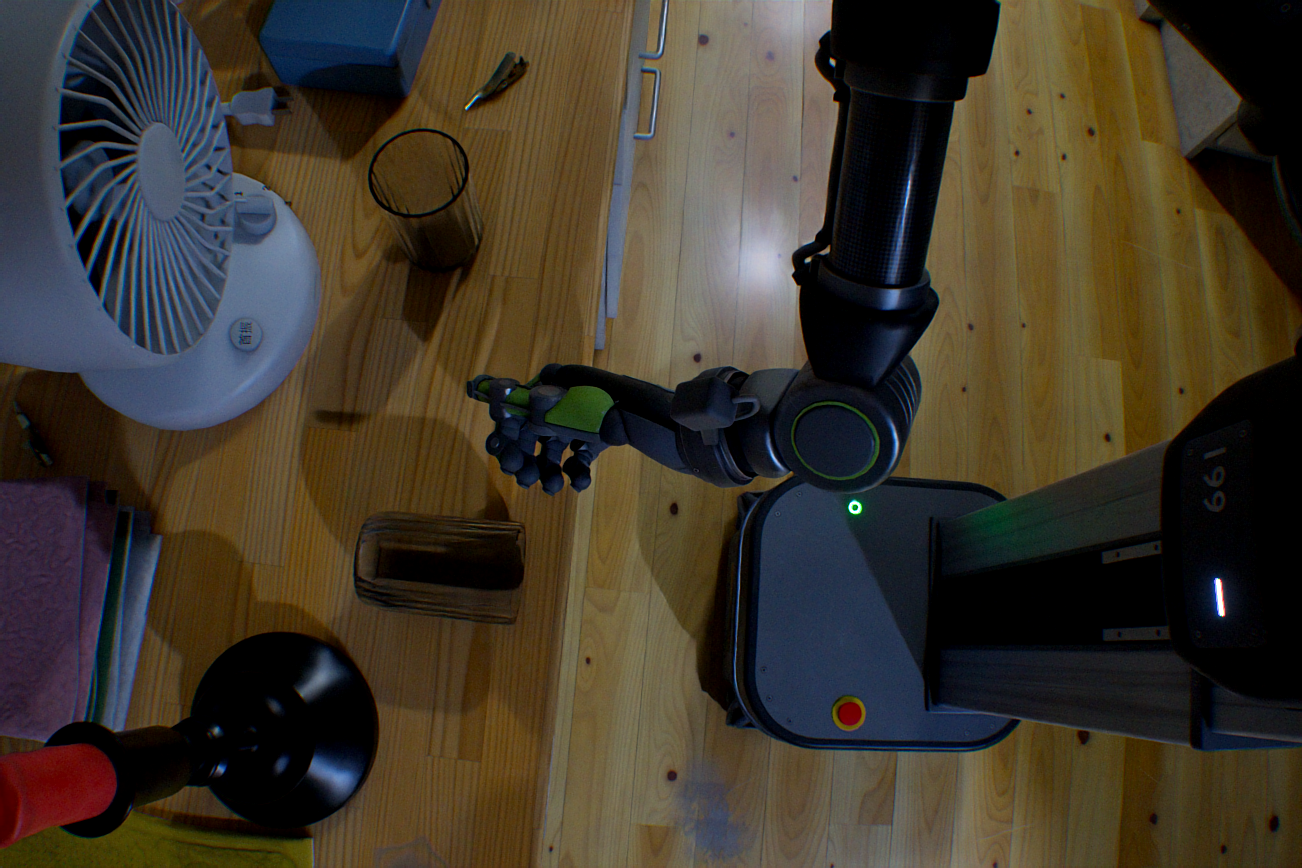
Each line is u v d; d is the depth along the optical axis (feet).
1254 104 1.022
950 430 4.930
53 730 1.518
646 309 5.009
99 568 1.636
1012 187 5.329
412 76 2.125
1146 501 2.312
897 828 4.408
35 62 1.066
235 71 2.148
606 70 2.188
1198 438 1.301
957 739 3.755
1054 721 2.701
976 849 4.394
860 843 4.383
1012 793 4.471
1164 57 5.684
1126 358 5.097
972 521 3.568
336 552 1.876
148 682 1.786
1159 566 2.216
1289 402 1.093
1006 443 4.929
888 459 1.312
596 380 1.594
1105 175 5.400
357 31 1.961
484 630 1.854
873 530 3.959
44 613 1.596
